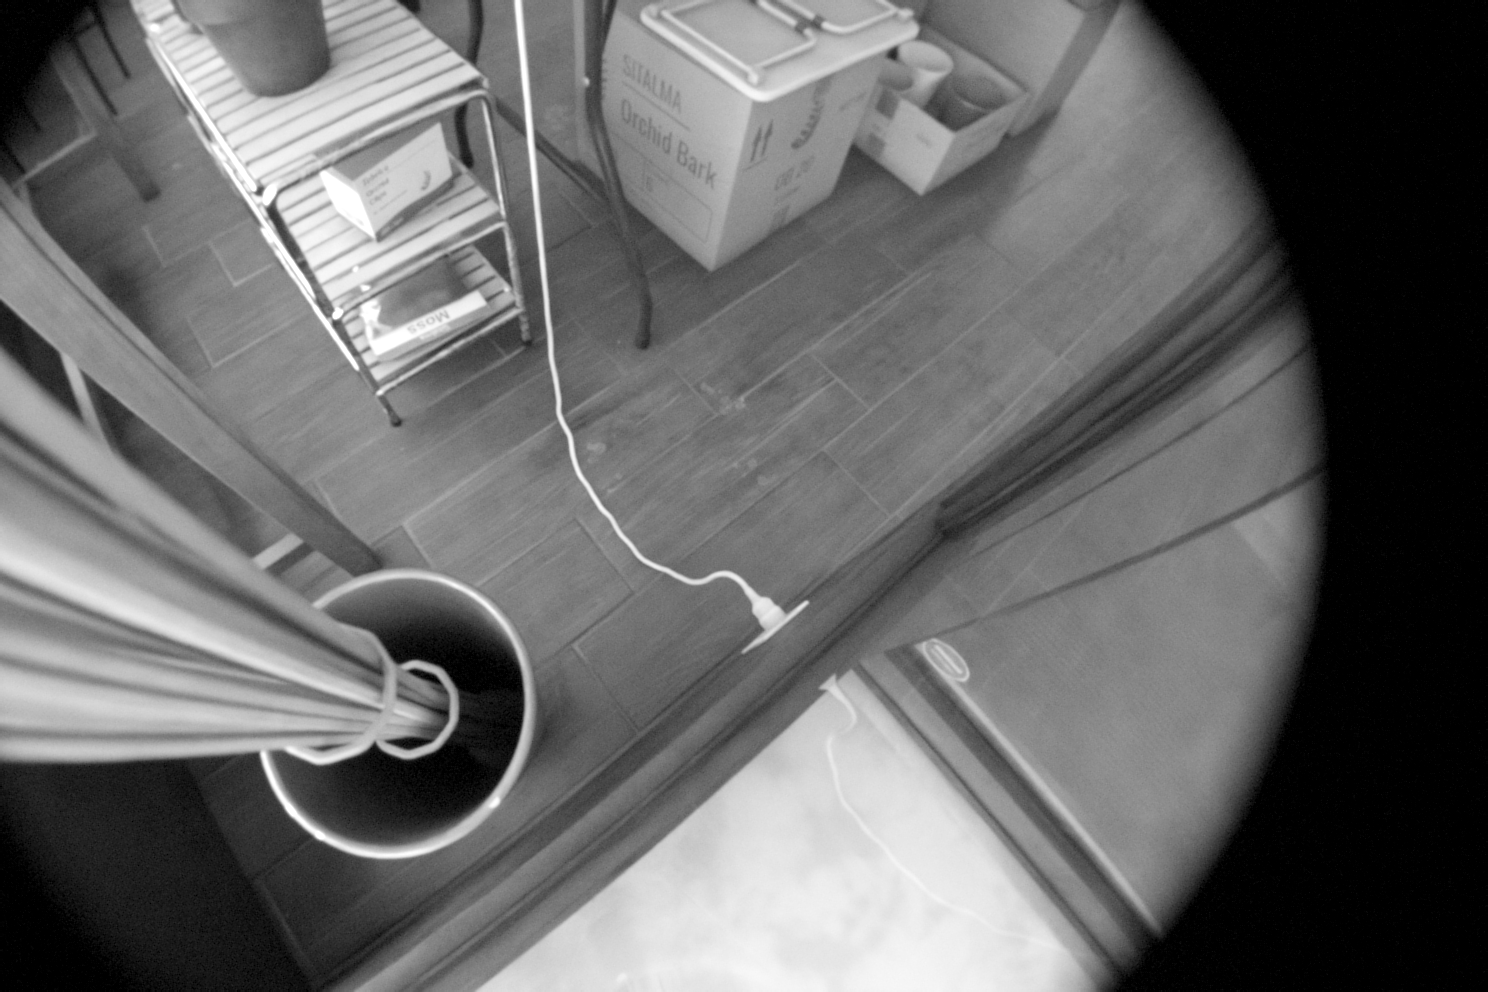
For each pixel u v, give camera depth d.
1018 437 0.476
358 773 0.514
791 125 1.015
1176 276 1.314
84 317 0.381
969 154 1.353
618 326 1.187
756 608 0.725
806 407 1.127
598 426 1.099
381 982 0.393
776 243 1.284
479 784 0.691
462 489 1.043
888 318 1.215
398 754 0.447
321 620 0.246
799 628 0.511
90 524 0.128
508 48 1.544
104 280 1.211
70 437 0.114
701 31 0.938
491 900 0.419
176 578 0.158
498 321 1.050
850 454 1.091
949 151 1.260
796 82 0.893
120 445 1.058
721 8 0.970
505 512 1.029
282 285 1.208
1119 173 1.454
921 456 1.094
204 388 1.109
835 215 1.325
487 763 0.864
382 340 0.997
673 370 1.153
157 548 0.176
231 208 1.294
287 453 1.060
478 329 1.041
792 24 0.942
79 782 0.615
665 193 1.201
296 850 0.819
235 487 0.616
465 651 0.694
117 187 1.327
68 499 0.142
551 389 1.127
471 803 0.526
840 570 0.868
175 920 0.609
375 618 0.514
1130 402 0.320
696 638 0.956
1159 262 1.328
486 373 1.136
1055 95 1.442
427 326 1.011
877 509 1.050
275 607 0.215
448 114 1.426
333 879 0.804
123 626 0.171
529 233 1.275
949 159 1.296
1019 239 1.325
